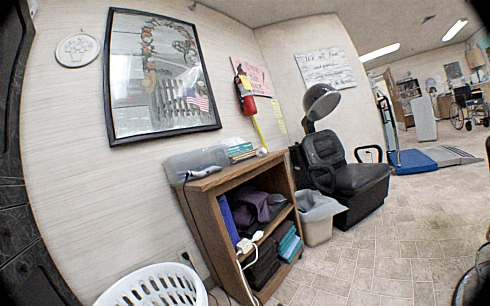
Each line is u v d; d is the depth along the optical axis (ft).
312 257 2.443
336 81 4.747
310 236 2.663
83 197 1.315
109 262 1.331
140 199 1.871
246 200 1.920
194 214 1.827
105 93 1.599
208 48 3.290
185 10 2.901
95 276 1.121
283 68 5.144
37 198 0.836
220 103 3.289
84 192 1.337
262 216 1.959
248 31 4.924
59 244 0.917
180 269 1.532
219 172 1.870
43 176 0.947
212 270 2.110
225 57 3.683
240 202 2.020
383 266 1.478
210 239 1.657
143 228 1.806
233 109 3.556
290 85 5.169
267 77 5.118
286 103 5.270
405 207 2.379
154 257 1.796
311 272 2.090
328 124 5.048
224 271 1.679
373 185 2.623
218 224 1.371
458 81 4.954
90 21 1.340
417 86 8.441
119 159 1.753
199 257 2.303
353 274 1.662
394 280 1.140
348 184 2.554
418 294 0.699
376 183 2.639
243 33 4.624
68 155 1.241
